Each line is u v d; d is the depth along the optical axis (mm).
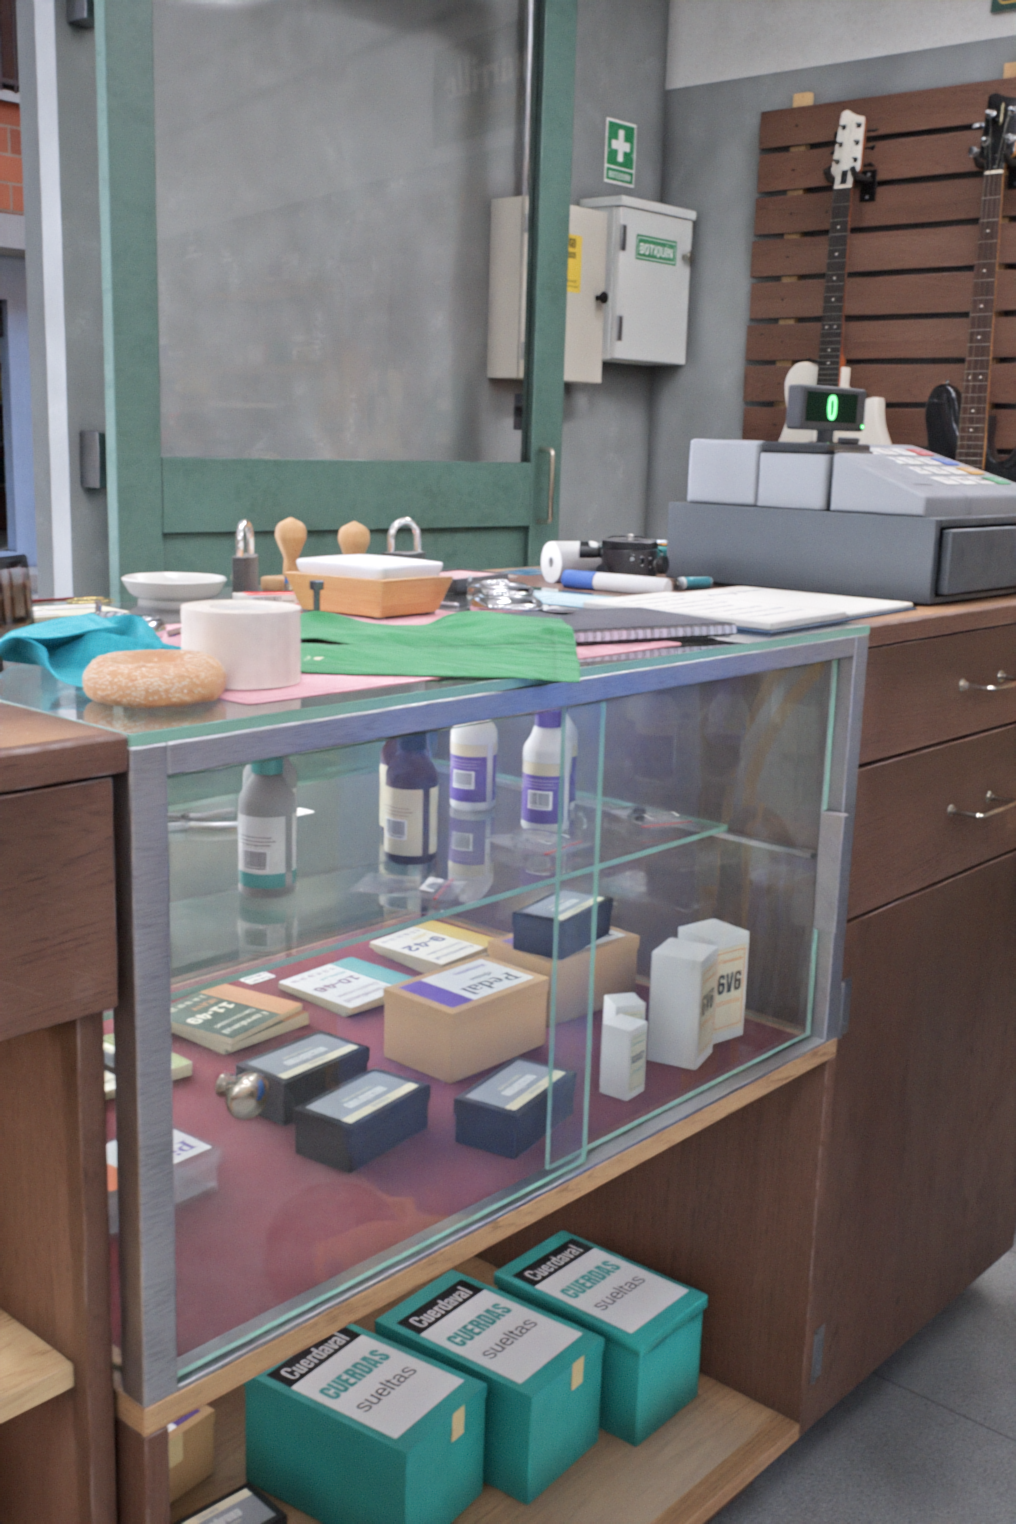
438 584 1399
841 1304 1651
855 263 3565
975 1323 1973
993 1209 1947
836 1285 1634
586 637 1230
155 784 852
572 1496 1485
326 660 1094
